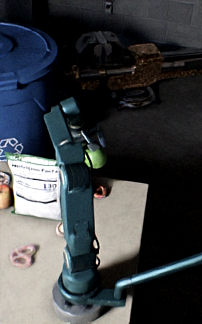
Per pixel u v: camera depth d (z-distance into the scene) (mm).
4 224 1313
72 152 913
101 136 1186
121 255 1299
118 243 1333
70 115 1006
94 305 1102
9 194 1336
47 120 978
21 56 1930
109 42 2933
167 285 1563
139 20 3766
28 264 1204
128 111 3274
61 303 1089
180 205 2575
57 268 1224
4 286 1148
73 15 3759
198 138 3149
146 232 2365
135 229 1390
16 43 2024
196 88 3736
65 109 995
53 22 3809
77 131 1063
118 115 3209
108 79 3118
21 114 1947
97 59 3009
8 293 1134
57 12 3746
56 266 1228
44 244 1281
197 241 2376
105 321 1121
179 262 1021
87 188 914
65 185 886
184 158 2936
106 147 2888
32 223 1336
